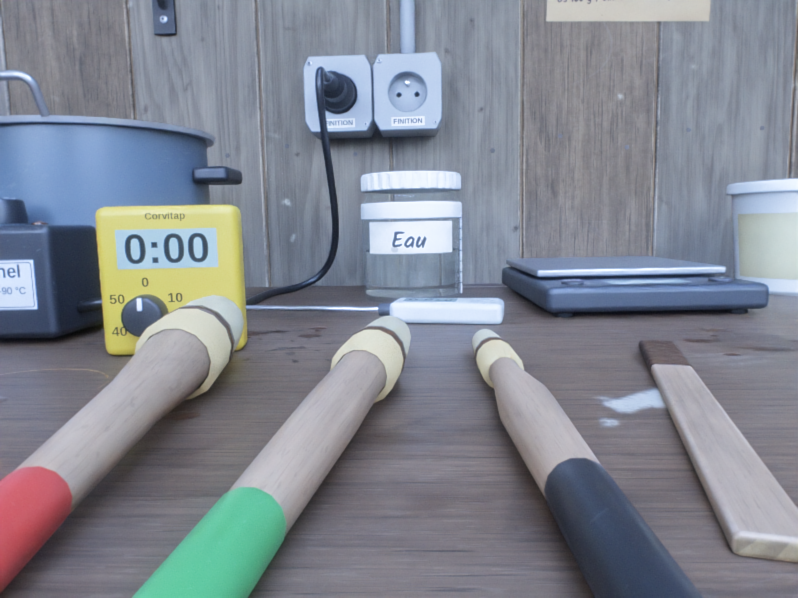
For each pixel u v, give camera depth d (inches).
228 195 26.96
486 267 26.81
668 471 6.25
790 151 25.75
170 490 6.05
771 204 19.78
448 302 15.66
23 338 14.85
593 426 7.67
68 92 26.74
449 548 4.86
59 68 26.63
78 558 4.83
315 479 5.29
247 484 4.64
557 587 4.31
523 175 26.31
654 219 26.28
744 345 12.32
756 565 4.53
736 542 4.63
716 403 7.87
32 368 11.57
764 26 25.06
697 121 25.64
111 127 15.76
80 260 14.69
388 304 16.35
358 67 24.20
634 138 25.85
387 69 24.16
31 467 4.90
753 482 5.50
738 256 21.41
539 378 10.06
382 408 8.60
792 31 25.03
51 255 13.61
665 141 25.80
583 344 12.75
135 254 12.19
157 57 26.37
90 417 5.91
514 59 25.68
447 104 26.04
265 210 27.12
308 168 26.65
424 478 6.21
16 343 14.21
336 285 27.23
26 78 14.37
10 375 11.04
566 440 5.57
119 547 4.98
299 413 6.08
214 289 12.44
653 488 5.87
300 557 4.77
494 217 26.53
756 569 4.48
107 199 15.85
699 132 25.69
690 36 25.24
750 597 4.15
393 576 4.49
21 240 13.51
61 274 13.92
